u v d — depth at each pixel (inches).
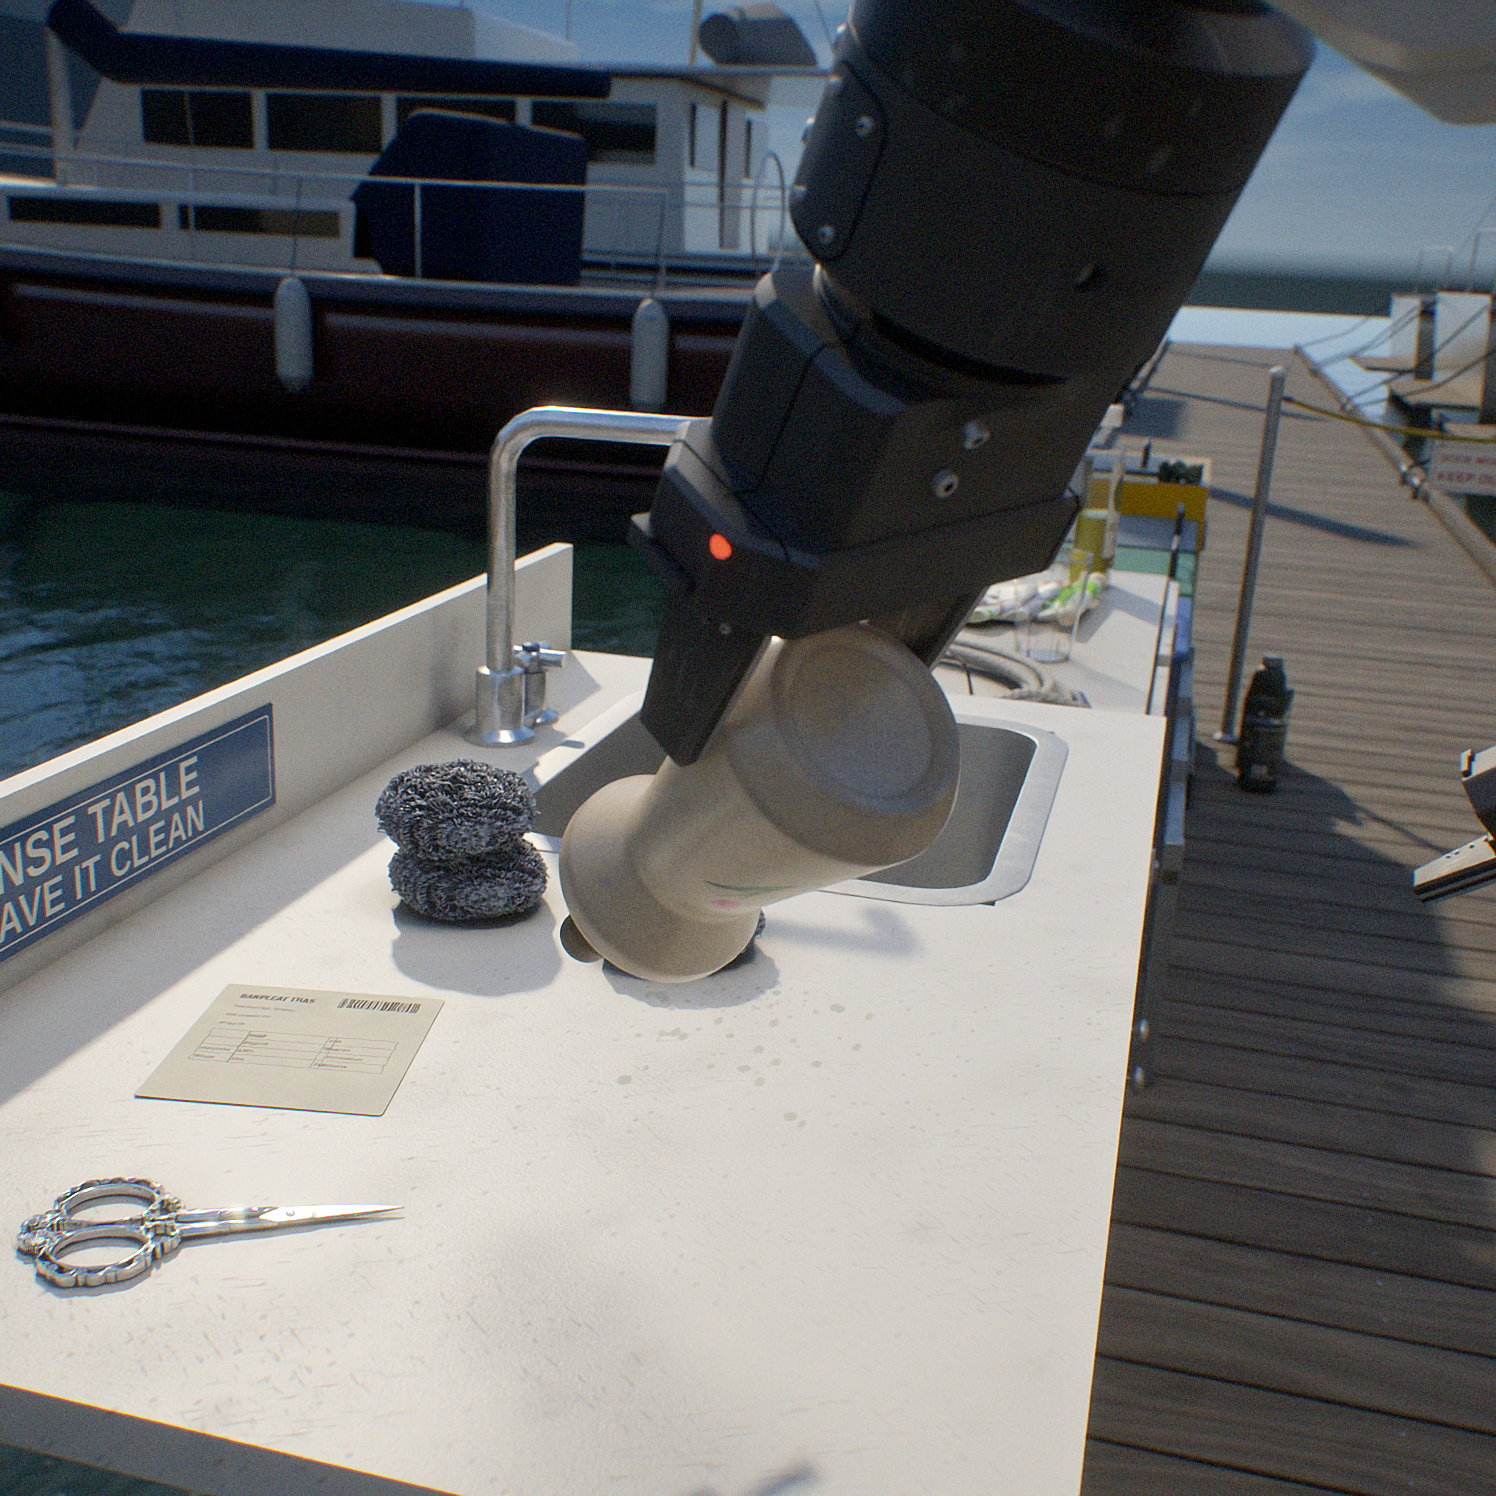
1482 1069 105.72
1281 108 12.57
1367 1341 78.37
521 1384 20.26
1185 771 113.19
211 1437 19.19
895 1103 27.32
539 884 33.77
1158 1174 91.76
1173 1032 108.69
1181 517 131.93
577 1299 21.92
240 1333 20.93
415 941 32.56
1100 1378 74.89
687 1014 30.07
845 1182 24.95
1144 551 125.99
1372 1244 86.18
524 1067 27.89
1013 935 34.24
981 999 31.25
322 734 39.75
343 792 40.78
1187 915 128.20
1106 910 35.79
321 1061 27.71
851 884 36.37
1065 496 16.44
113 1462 19.72
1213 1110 98.94
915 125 12.47
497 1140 25.63
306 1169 24.60
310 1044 28.26
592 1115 26.49
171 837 34.01
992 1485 18.99
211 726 35.03
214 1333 20.91
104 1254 22.37
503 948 32.44
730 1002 30.63
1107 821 41.40
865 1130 26.44
